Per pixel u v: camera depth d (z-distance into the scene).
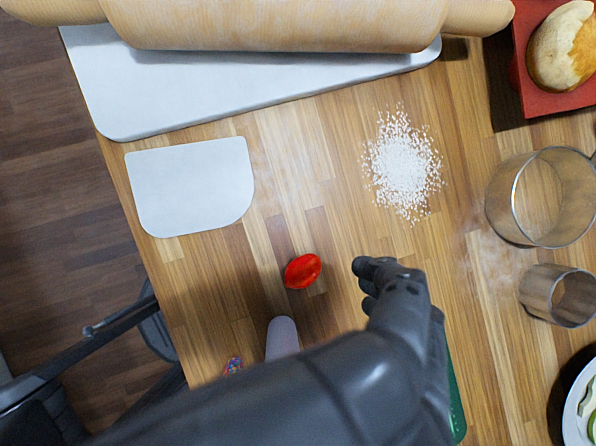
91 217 1.042
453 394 0.257
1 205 0.998
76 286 1.053
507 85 0.244
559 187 0.259
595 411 0.278
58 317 1.053
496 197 0.236
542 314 0.247
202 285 0.221
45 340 1.053
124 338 1.093
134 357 1.104
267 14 0.158
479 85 0.240
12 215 1.005
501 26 0.192
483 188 0.249
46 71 0.984
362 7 0.162
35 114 0.990
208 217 0.215
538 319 0.268
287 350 0.173
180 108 0.197
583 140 0.259
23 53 0.971
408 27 0.174
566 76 0.194
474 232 0.251
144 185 0.207
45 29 0.974
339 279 0.236
